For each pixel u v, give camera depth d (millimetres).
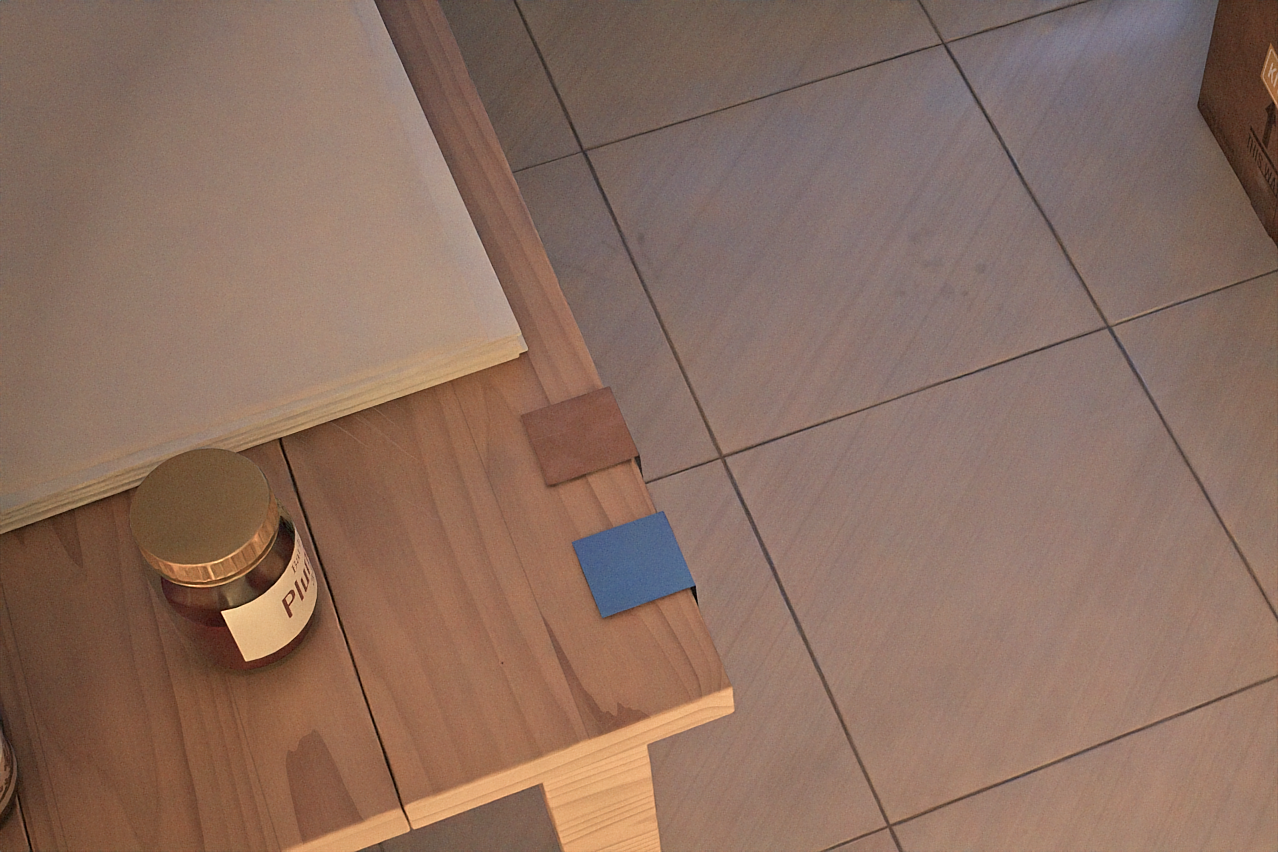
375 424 1162
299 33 1276
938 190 2223
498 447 1157
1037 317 2145
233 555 999
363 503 1137
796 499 2029
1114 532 2022
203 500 1011
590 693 1085
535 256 1223
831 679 1934
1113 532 2022
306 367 1155
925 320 2139
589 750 1080
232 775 1056
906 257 2177
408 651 1094
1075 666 1949
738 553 1997
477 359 1169
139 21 1278
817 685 1931
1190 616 1979
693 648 1100
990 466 2054
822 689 1929
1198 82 2310
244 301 1176
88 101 1245
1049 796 1884
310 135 1237
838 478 2042
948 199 2217
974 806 1877
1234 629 1974
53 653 1086
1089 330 2139
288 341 1163
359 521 1131
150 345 1159
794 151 2243
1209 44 2338
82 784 1051
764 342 2119
